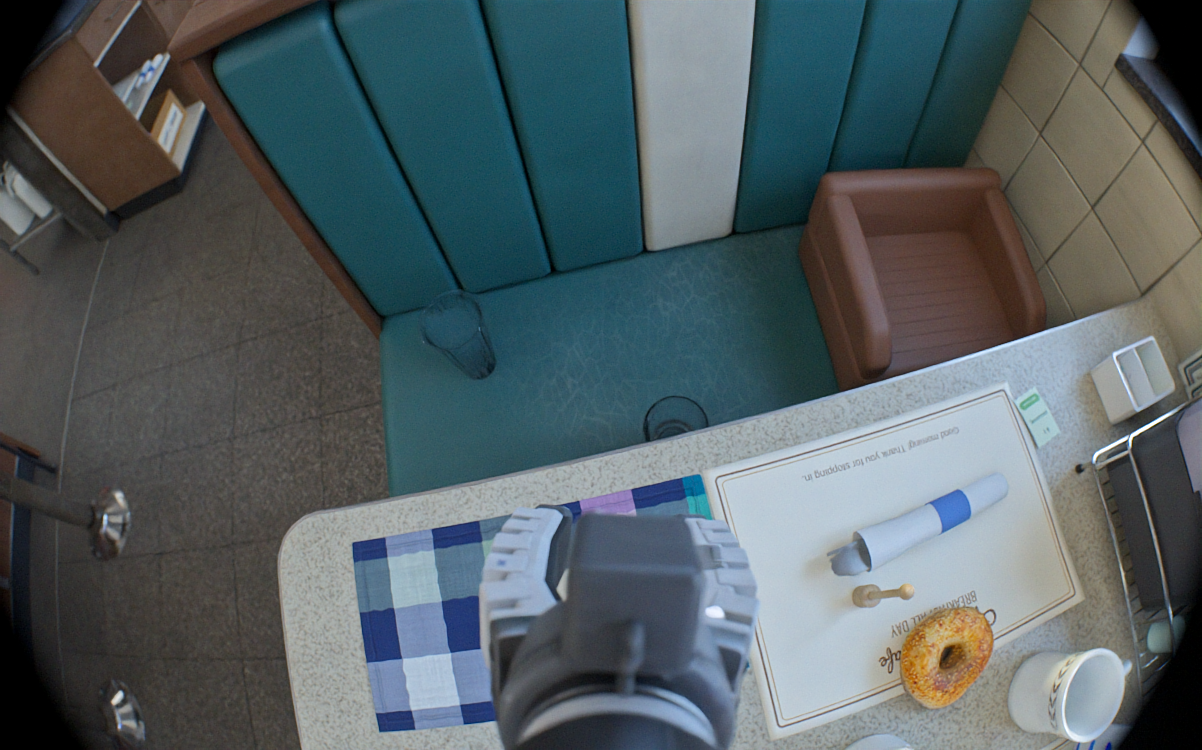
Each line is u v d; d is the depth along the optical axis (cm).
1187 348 47.8
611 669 8.9
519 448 82.8
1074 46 53.7
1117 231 57.8
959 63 65.2
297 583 48.4
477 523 49.7
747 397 82.9
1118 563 40.4
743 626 12.6
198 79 46.8
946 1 55.7
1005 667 38.9
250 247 166.9
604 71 61.1
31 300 177.7
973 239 78.9
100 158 153.6
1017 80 69.0
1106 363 46.1
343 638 46.0
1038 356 51.0
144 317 161.1
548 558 16.2
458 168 69.4
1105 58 48.8
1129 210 54.3
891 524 43.9
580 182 76.3
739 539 47.2
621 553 9.2
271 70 49.8
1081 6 48.7
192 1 178.0
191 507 130.7
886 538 43.1
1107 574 40.3
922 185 72.8
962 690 37.0
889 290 77.0
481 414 85.5
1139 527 35.6
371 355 144.8
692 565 8.9
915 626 40.5
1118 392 44.7
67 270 180.4
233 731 104.6
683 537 10.0
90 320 165.1
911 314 75.1
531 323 91.2
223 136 197.5
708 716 9.6
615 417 83.5
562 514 19.4
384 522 50.5
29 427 148.3
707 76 64.1
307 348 147.8
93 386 151.8
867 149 79.6
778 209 89.2
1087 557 41.5
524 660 10.5
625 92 64.5
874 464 48.6
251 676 110.9
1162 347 49.2
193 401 144.6
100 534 123.4
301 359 146.5
